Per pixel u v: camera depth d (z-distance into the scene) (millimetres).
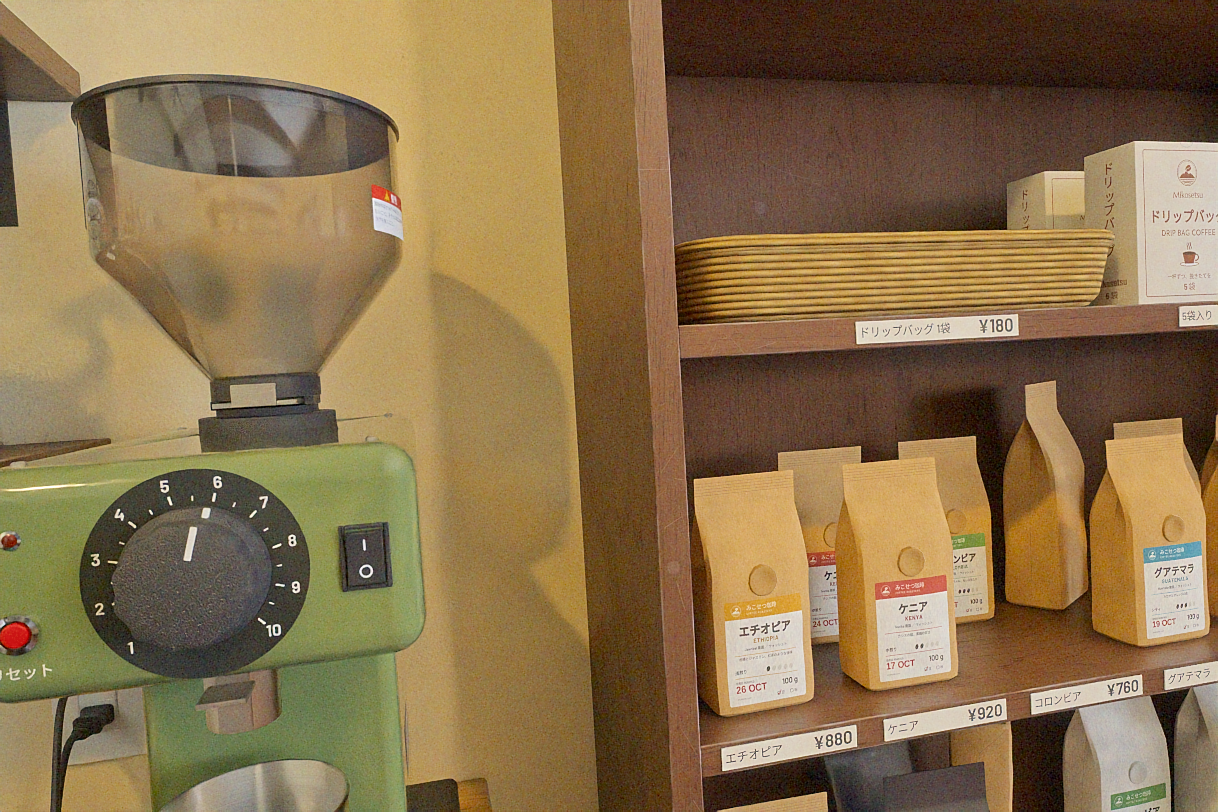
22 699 337
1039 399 785
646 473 532
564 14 686
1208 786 830
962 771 650
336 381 707
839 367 810
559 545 758
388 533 363
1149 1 652
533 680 757
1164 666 619
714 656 570
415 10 712
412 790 632
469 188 728
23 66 576
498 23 730
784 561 580
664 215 510
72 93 635
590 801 774
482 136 730
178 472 344
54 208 652
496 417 741
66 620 336
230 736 480
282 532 354
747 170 780
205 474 346
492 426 740
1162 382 904
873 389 819
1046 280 612
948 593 610
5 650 328
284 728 487
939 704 574
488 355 737
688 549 521
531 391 748
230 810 453
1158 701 917
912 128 820
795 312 569
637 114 504
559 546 758
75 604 336
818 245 559
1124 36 724
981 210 842
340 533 358
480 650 744
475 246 731
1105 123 875
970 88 834
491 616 746
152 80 433
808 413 803
